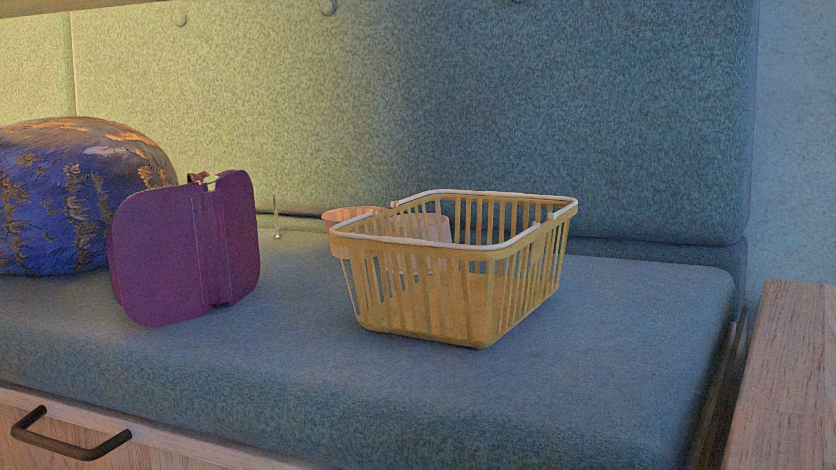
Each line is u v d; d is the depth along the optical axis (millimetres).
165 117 1001
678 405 459
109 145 789
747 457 376
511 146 790
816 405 424
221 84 950
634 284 667
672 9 698
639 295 638
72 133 782
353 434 476
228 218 649
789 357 489
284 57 901
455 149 819
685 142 711
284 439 504
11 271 763
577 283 677
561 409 449
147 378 556
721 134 695
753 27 682
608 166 747
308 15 877
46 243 741
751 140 723
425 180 841
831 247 757
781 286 624
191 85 973
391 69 839
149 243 598
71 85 1092
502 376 498
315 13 872
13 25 1114
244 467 534
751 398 437
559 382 485
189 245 618
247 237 685
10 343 628
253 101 931
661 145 721
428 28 812
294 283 714
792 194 762
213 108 962
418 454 456
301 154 911
